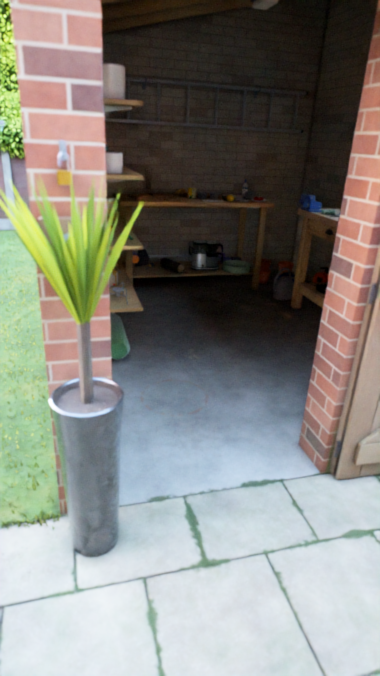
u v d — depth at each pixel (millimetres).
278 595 1480
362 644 1346
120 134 4158
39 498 1824
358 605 1460
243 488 1928
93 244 1132
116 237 2730
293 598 1472
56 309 1404
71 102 1185
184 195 4220
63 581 1488
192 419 2383
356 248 1677
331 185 4321
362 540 1703
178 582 1506
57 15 1101
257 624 1388
